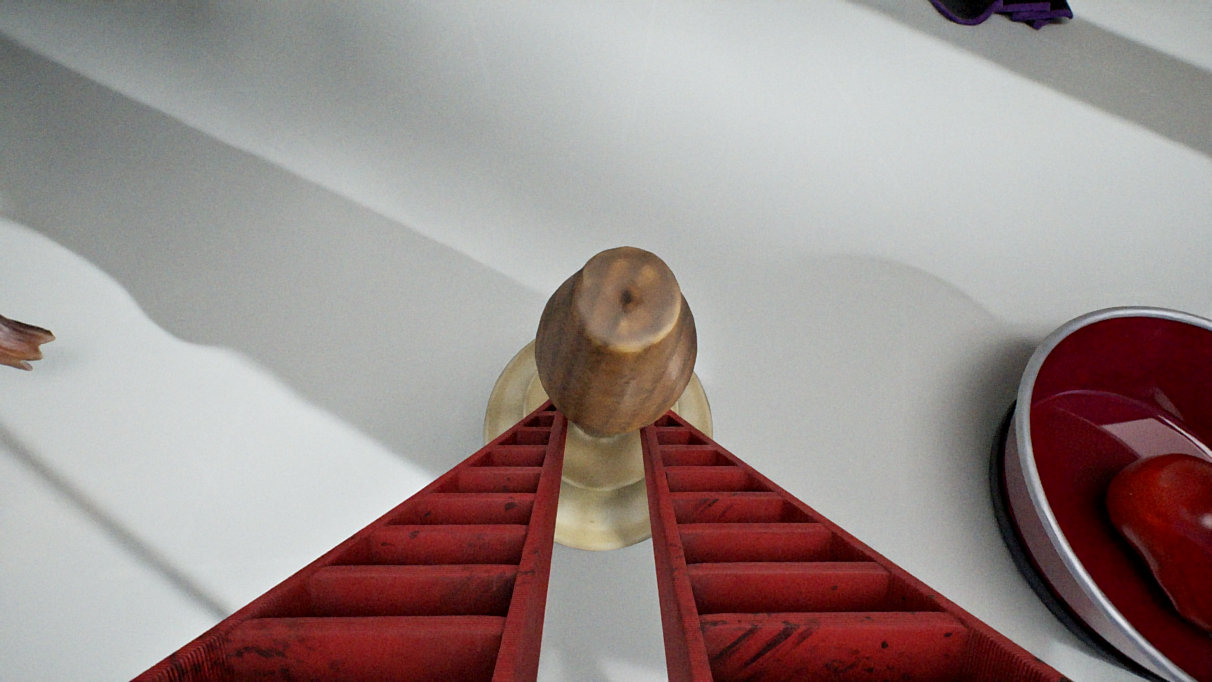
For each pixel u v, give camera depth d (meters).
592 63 0.495
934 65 0.543
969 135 0.502
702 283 0.401
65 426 0.314
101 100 0.420
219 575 0.289
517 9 0.518
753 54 0.523
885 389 0.377
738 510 0.105
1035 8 0.575
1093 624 0.292
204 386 0.332
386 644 0.072
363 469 0.320
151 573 0.287
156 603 0.281
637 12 0.534
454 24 0.500
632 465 0.169
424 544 0.093
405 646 0.072
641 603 0.303
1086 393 0.386
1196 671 0.313
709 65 0.510
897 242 0.437
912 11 0.580
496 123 0.451
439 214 0.405
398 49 0.478
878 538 0.332
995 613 0.319
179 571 0.288
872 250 0.431
